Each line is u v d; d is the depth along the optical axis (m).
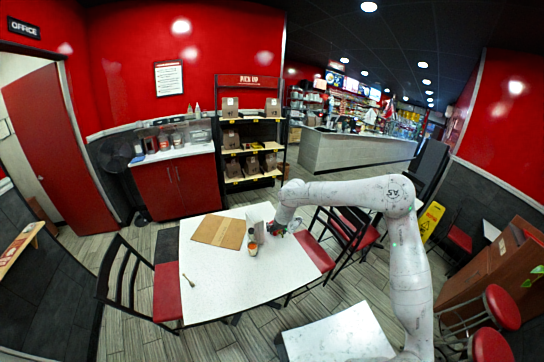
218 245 0.688
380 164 4.182
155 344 0.597
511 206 0.589
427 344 0.135
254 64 1.512
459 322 0.499
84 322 0.400
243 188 2.423
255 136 2.059
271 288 0.535
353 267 1.361
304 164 3.362
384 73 2.858
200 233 0.736
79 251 0.950
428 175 1.628
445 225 1.399
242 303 0.470
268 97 1.827
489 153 0.784
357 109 5.415
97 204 1.109
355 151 3.317
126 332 0.579
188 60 1.188
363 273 1.290
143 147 1.267
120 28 0.628
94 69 0.704
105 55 0.698
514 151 0.514
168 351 0.589
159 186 1.385
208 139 1.681
